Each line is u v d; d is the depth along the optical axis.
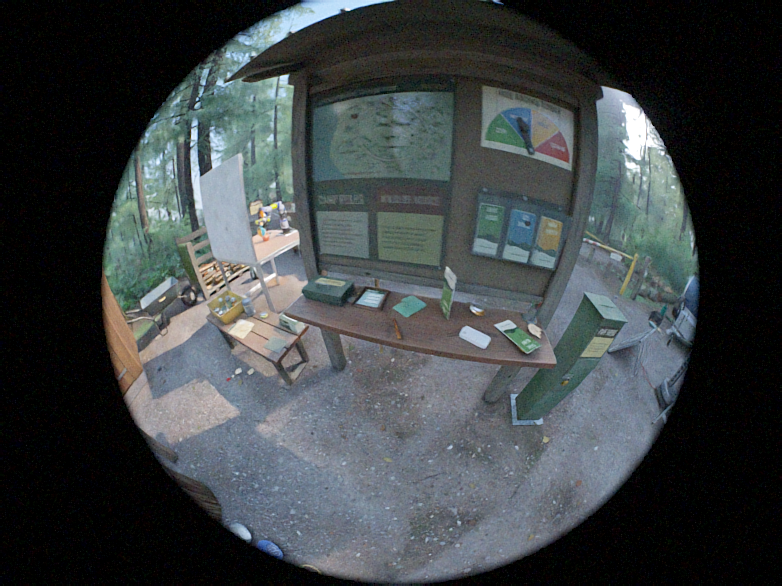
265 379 1.385
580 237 0.608
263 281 1.561
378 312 0.872
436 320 0.835
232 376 1.307
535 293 0.841
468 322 0.823
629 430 0.565
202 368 1.256
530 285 0.830
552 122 0.440
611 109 3.016
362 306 0.896
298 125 0.665
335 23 0.188
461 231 0.806
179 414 0.713
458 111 0.549
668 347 1.046
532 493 0.577
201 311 2.022
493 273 0.858
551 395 0.902
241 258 1.439
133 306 1.562
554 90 0.338
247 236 1.294
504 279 0.857
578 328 0.767
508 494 0.632
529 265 0.786
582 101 0.296
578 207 0.554
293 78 0.522
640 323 1.833
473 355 0.664
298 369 1.536
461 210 0.761
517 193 0.655
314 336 1.933
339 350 1.497
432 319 0.840
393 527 0.523
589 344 0.658
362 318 0.833
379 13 0.169
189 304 2.026
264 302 2.379
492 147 0.592
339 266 1.044
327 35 0.266
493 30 0.217
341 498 0.676
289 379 1.369
